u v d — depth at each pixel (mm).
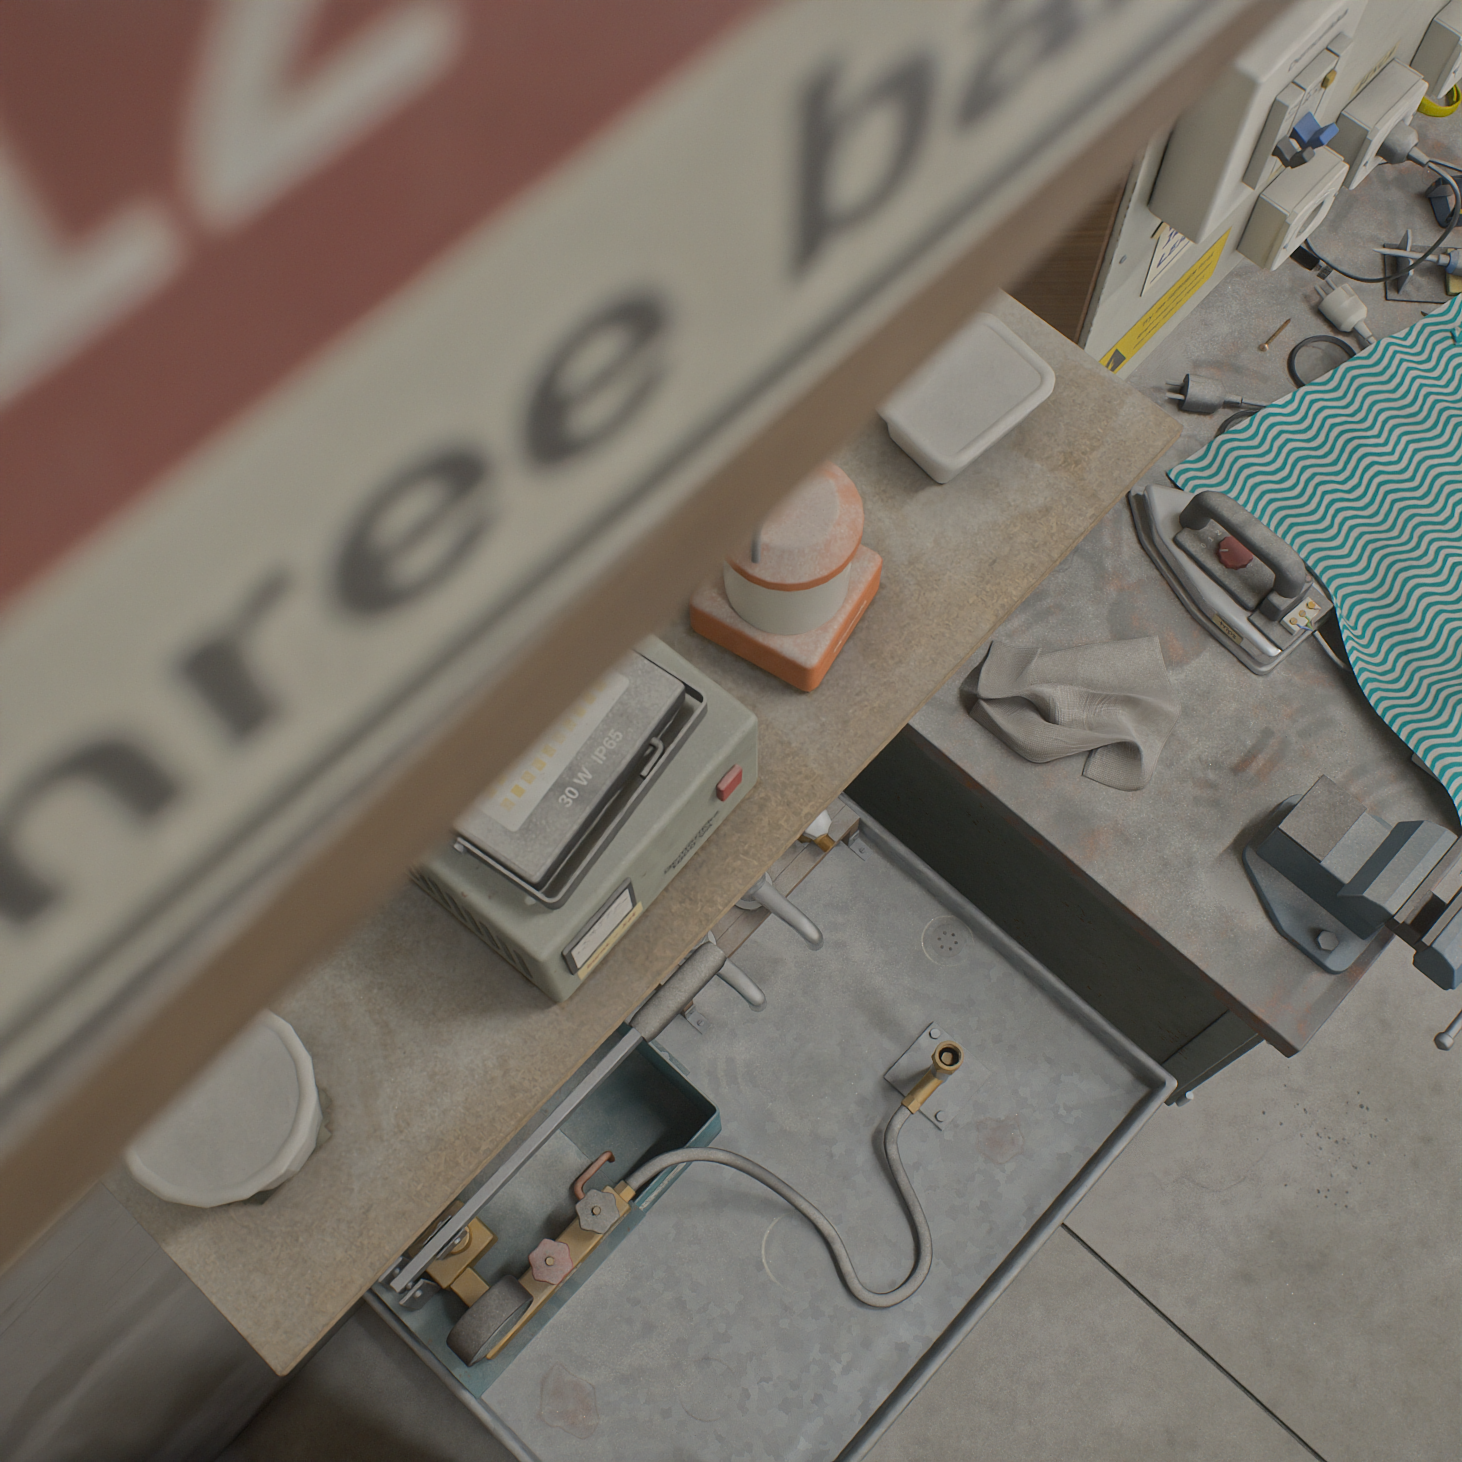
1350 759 1728
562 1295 1669
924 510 1276
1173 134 1252
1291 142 1244
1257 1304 2371
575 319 126
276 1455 2339
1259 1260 2390
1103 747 1735
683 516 168
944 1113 1843
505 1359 1651
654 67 111
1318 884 1631
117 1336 1640
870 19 127
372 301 107
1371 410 1850
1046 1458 2313
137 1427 1916
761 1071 1872
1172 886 1689
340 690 140
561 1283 1654
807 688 1218
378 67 93
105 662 113
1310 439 1839
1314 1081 2470
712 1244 1813
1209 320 1901
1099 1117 1846
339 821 156
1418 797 1713
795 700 1229
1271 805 1714
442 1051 1152
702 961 1679
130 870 135
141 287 92
